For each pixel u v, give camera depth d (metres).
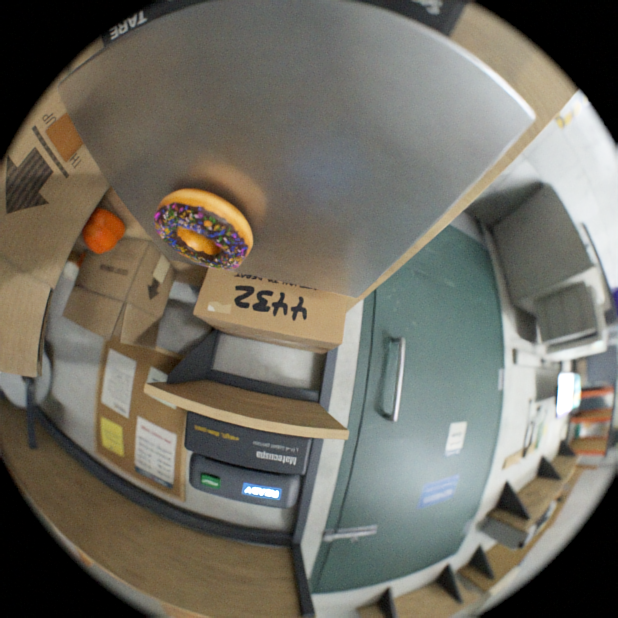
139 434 0.390
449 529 0.417
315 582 0.298
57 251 0.088
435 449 0.532
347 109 0.068
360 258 0.201
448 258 0.777
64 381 0.347
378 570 0.335
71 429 0.301
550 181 0.434
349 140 0.086
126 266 0.283
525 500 0.366
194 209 0.120
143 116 0.059
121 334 0.259
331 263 0.222
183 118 0.070
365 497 0.456
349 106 0.066
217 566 0.192
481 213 0.918
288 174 0.117
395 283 0.678
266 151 0.100
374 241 0.171
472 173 0.079
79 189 0.092
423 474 0.499
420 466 0.507
